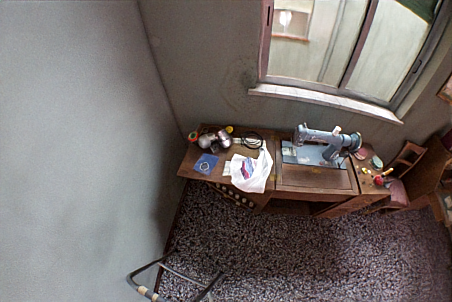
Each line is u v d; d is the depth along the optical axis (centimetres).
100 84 40.3
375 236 98.4
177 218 125.3
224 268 97.9
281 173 74.4
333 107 76.4
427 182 61.4
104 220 46.7
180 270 94.6
